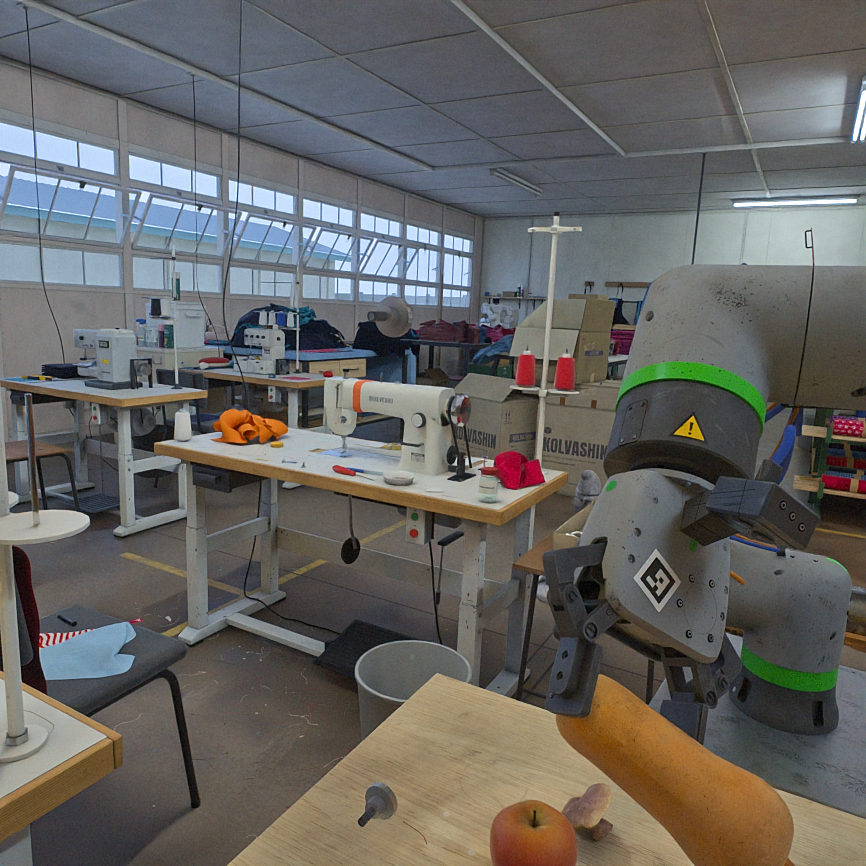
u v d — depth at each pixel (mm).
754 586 998
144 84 5532
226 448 2313
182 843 1557
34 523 668
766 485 371
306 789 1748
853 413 9863
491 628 2687
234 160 7071
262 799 1706
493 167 7863
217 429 2515
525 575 2195
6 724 784
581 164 7731
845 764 925
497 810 615
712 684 417
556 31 4152
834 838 599
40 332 5519
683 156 7149
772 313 467
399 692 1866
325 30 4289
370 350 5890
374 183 9247
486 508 1738
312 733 1978
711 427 434
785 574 990
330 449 2371
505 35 4245
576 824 566
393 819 598
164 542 3479
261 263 7574
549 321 2069
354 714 2080
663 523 419
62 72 5322
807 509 376
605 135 6415
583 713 361
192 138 6579
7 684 728
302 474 2031
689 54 4418
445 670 1835
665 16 3882
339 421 2181
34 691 852
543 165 7869
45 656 1453
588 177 8431
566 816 582
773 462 390
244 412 2497
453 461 2078
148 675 1481
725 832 331
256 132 6928
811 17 3815
